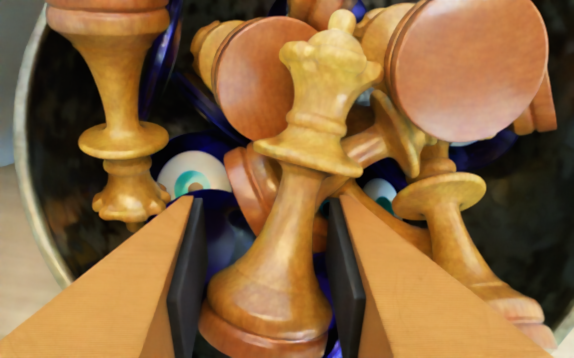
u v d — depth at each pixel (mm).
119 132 119
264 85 101
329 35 87
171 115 162
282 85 103
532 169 145
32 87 111
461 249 104
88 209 132
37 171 112
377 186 144
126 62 109
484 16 79
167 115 162
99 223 134
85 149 116
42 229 104
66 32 99
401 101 84
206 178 144
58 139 125
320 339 92
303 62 86
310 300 91
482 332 60
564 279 117
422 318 63
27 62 110
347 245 84
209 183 144
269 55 99
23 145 107
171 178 144
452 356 56
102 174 142
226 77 98
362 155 108
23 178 106
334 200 98
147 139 121
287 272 90
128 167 123
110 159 116
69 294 67
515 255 139
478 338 59
